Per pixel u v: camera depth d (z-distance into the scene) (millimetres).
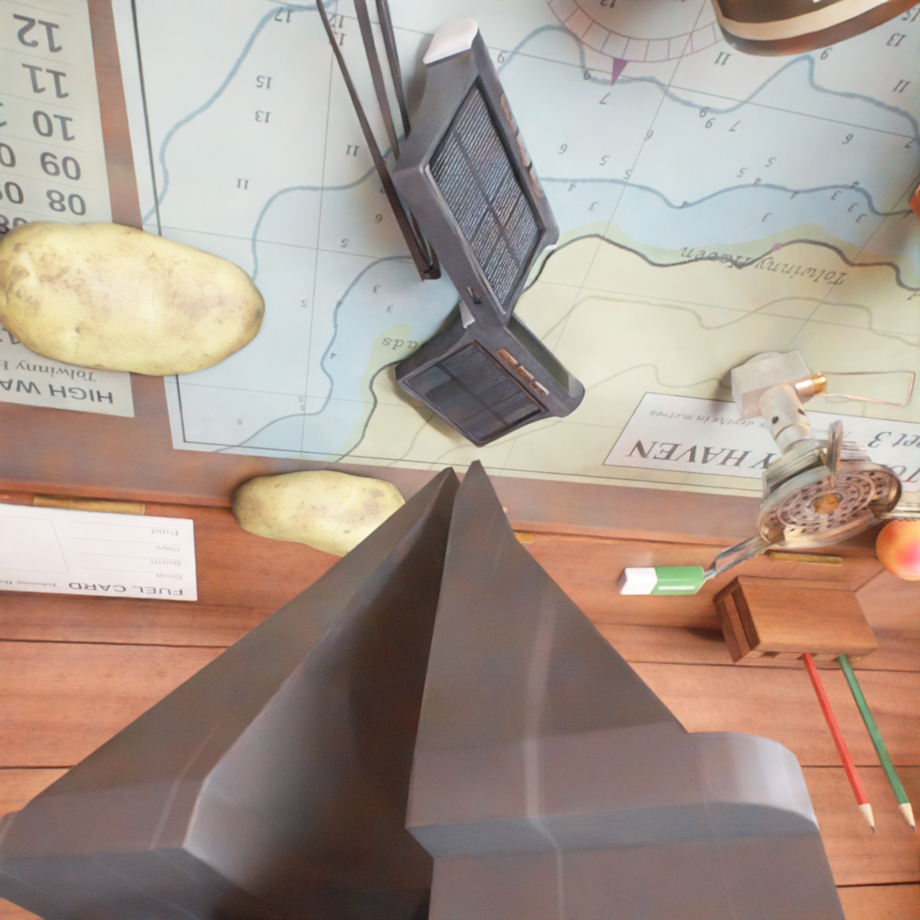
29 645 510
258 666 81
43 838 67
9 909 419
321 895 77
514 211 261
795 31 187
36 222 274
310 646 82
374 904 67
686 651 638
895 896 548
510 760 55
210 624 551
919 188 297
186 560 499
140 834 63
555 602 73
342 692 86
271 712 74
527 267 275
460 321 334
